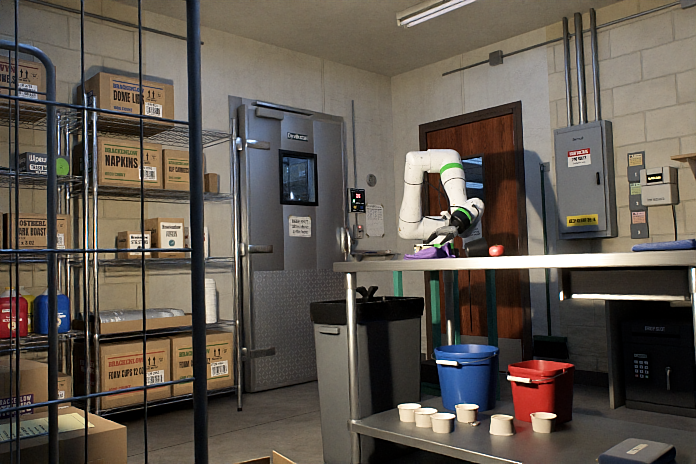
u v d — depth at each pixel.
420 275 5.401
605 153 4.108
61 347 3.524
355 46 4.856
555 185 4.486
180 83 4.203
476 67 5.000
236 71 4.522
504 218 4.796
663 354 3.462
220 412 3.819
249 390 4.340
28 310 3.281
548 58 4.539
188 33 0.982
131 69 3.969
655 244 1.702
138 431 3.428
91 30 3.806
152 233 3.666
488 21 4.431
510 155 4.765
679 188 3.876
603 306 4.218
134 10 4.006
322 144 4.919
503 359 4.786
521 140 4.680
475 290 4.984
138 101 3.533
